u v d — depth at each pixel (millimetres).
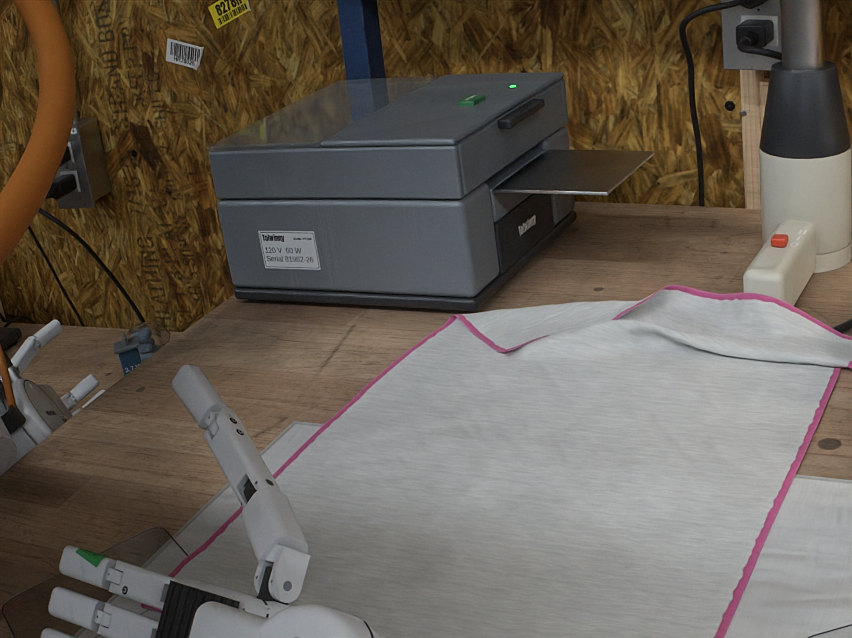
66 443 807
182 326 1462
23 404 823
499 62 1178
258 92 1257
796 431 787
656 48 1135
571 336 888
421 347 913
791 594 642
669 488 731
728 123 1160
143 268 1429
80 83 1302
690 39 1123
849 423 797
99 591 650
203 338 954
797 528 694
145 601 476
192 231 1379
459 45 1177
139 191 1367
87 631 616
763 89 1115
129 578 482
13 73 1317
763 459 758
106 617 483
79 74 1296
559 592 645
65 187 1306
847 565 663
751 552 673
